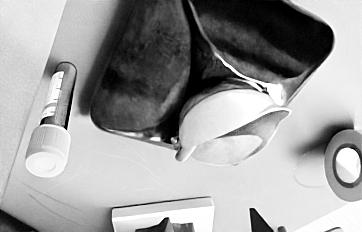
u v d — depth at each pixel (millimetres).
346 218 370
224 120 158
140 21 166
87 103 222
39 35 102
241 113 157
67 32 189
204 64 157
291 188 314
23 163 248
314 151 284
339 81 239
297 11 179
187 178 285
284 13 175
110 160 258
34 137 144
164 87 169
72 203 285
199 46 154
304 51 178
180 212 293
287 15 175
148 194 291
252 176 295
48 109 160
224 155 175
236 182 297
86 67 204
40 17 109
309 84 237
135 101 181
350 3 201
